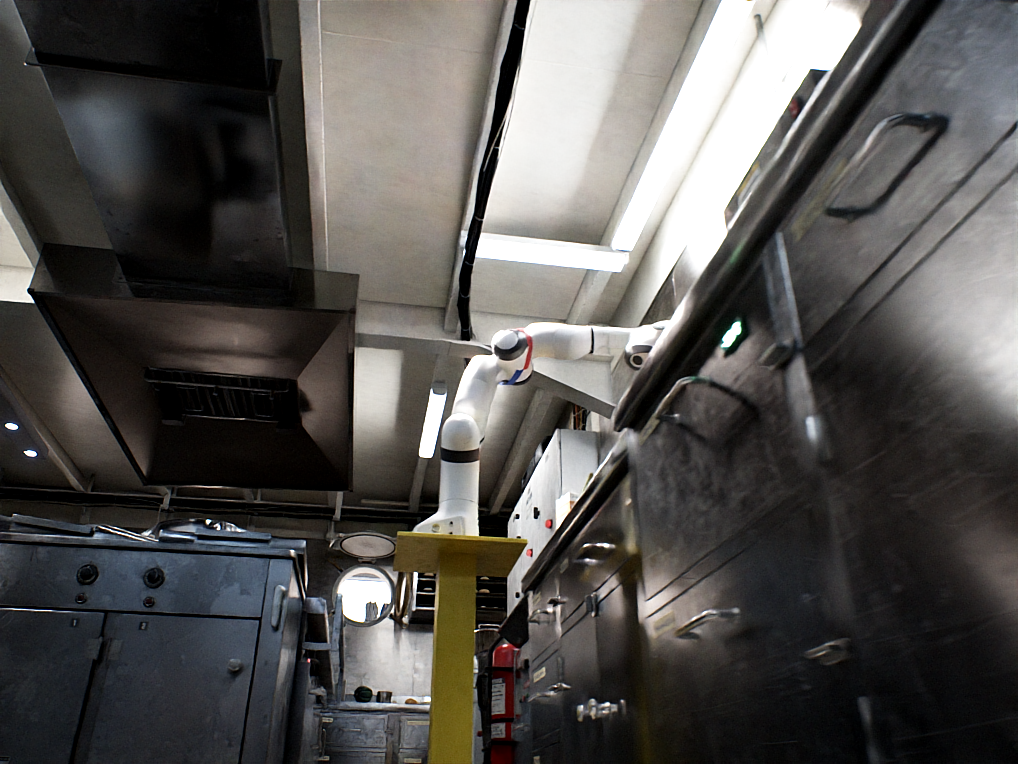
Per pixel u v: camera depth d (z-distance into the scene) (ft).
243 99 8.146
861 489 2.632
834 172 2.962
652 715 4.313
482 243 10.959
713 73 8.390
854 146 2.850
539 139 10.156
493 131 8.762
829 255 2.954
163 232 9.993
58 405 16.787
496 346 8.164
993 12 2.222
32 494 19.623
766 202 3.310
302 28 8.243
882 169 2.673
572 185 10.874
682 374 4.310
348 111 9.793
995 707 2.004
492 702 11.268
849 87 2.784
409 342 12.984
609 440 13.131
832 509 2.786
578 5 8.500
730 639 3.477
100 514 20.674
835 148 2.973
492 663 11.550
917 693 2.286
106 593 7.537
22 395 16.341
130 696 7.155
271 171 9.039
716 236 9.442
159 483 16.401
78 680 7.150
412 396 16.241
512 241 11.044
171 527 11.159
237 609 7.651
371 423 17.349
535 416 15.917
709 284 3.828
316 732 13.642
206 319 11.431
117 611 7.585
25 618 7.316
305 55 8.532
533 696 7.480
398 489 20.705
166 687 7.233
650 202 10.121
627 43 8.903
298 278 11.161
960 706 2.120
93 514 20.647
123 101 8.184
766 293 3.421
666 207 11.234
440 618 7.064
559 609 7.317
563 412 16.694
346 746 17.295
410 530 21.482
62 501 19.657
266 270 10.653
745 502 3.447
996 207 2.145
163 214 9.697
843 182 2.669
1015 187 2.085
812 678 2.820
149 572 7.606
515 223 11.569
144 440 15.104
